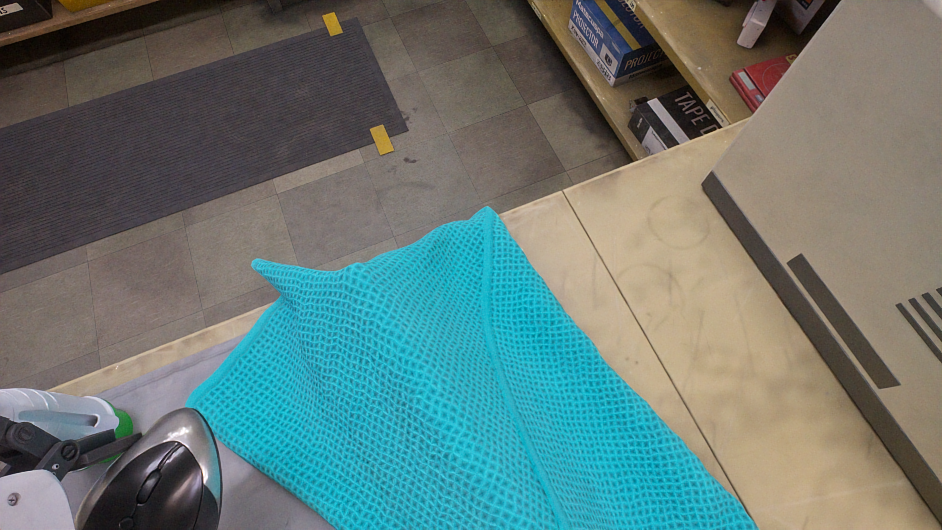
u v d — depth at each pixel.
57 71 1.783
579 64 1.585
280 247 1.492
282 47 1.807
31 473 0.212
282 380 0.413
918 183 0.293
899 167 0.299
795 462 0.391
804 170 0.366
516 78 1.735
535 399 0.392
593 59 1.580
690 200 0.485
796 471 0.389
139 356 0.433
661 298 0.446
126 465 0.264
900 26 0.270
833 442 0.396
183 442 0.272
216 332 0.441
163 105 1.710
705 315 0.439
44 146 1.649
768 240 0.429
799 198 0.380
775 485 0.385
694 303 0.444
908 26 0.266
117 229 1.522
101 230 1.522
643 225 0.475
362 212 1.534
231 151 1.628
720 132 0.516
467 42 1.805
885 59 0.284
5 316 1.420
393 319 0.338
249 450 0.384
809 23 1.094
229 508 0.384
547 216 0.481
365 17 1.863
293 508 0.382
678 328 0.435
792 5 1.110
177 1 1.914
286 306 0.440
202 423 0.284
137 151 1.635
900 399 0.363
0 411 0.300
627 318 0.440
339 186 1.573
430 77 1.743
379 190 1.565
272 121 1.674
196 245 1.499
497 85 1.724
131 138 1.657
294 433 0.388
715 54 1.108
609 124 1.521
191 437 0.275
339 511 0.348
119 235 1.517
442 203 1.542
